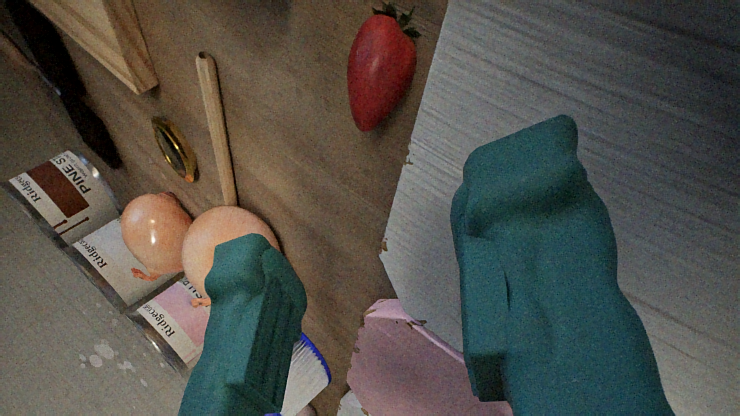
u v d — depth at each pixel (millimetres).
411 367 207
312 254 276
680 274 94
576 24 80
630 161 87
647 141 84
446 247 135
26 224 847
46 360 712
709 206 84
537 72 89
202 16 208
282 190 252
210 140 281
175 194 410
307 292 324
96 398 678
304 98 189
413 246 146
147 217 378
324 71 171
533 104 92
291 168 230
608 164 90
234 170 283
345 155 191
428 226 135
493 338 54
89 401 677
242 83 216
